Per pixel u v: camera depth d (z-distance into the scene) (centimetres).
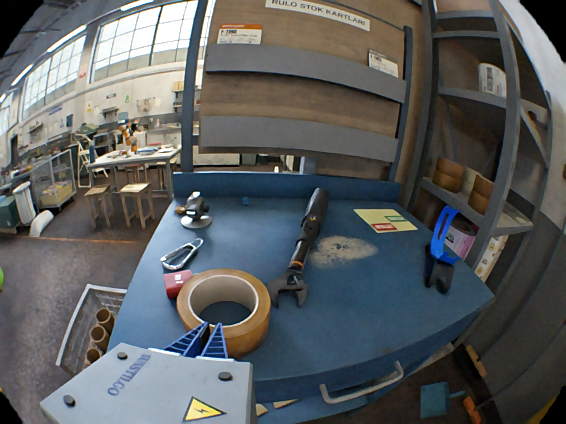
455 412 60.9
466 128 67.6
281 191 62.0
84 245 171.5
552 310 28.0
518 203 66.7
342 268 37.7
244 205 56.3
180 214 49.0
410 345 23.6
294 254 36.6
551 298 31.8
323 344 24.1
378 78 46.3
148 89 366.4
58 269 129.6
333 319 27.8
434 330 24.9
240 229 46.0
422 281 35.2
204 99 46.2
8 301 56.1
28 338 51.5
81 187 314.5
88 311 108.5
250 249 40.3
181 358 8.9
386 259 41.0
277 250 40.8
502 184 30.8
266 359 21.8
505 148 27.8
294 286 31.0
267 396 25.7
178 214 49.0
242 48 38.5
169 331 22.8
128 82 340.4
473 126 67.4
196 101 402.0
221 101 47.4
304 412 63.3
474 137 70.4
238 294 28.0
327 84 49.1
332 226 50.9
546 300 35.9
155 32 297.6
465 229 57.8
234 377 8.0
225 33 37.3
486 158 77.9
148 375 6.7
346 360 22.0
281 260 38.4
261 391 24.0
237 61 40.1
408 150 69.6
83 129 329.9
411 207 72.3
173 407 5.1
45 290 101.5
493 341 71.3
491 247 63.7
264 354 22.4
